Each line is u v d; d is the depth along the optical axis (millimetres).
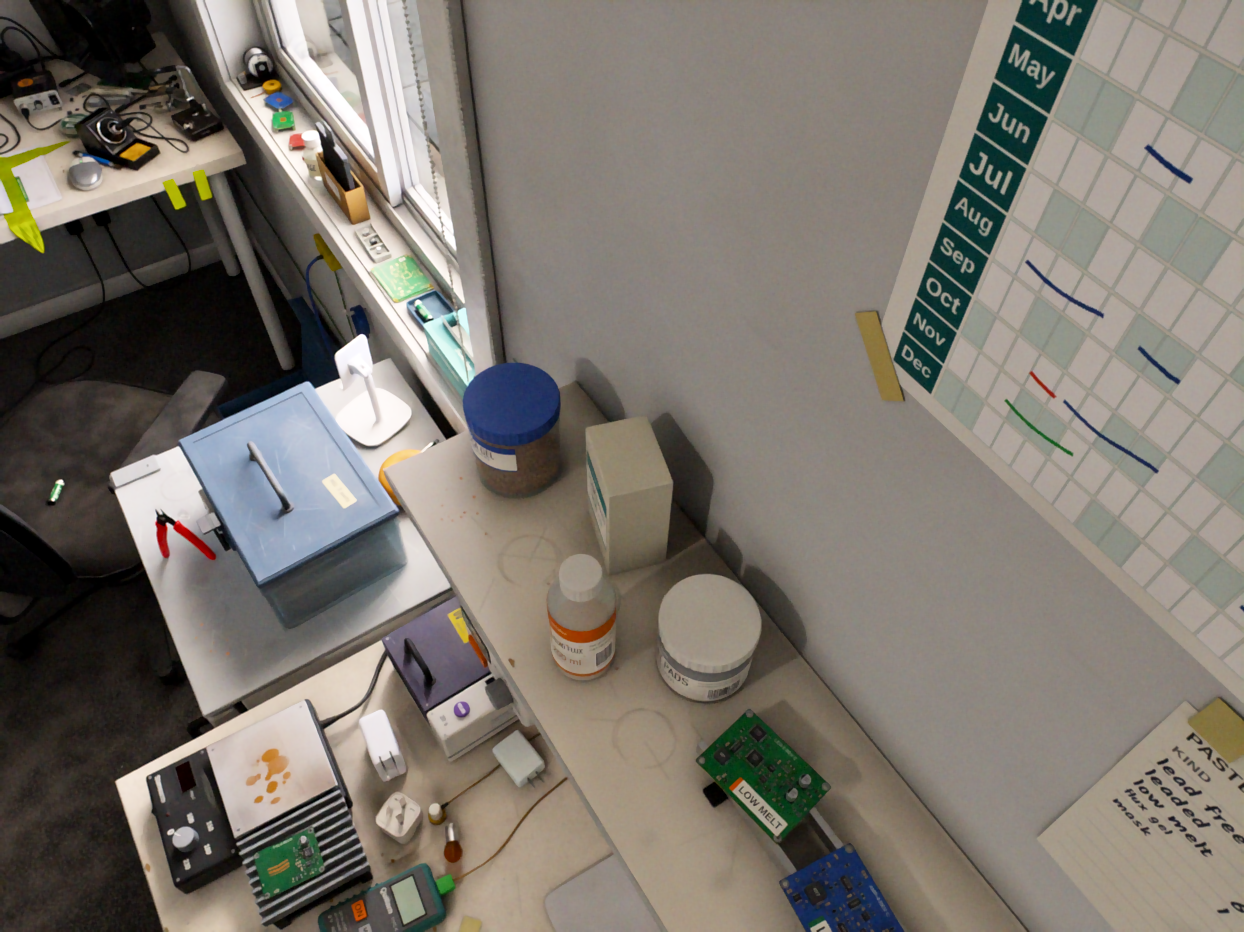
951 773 684
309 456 1361
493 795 1211
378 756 1172
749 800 714
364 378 1485
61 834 1917
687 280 705
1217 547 405
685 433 826
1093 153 375
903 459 571
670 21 582
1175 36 329
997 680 586
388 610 1369
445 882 1131
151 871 1149
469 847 1172
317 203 1813
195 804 1153
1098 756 534
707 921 686
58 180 2036
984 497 522
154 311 2833
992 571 544
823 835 707
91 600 2241
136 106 2209
